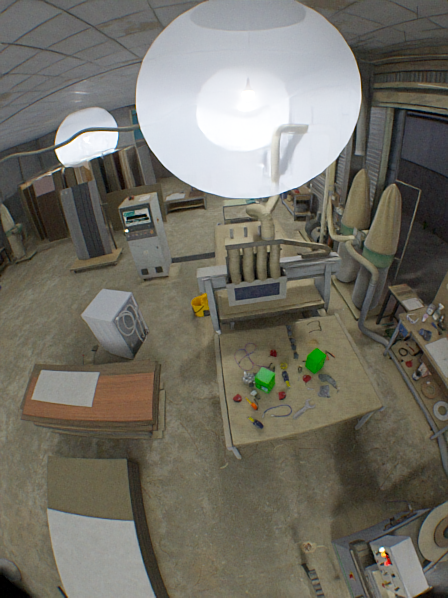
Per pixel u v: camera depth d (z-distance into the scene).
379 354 3.475
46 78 1.541
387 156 3.522
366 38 1.992
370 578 0.662
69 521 0.992
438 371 2.267
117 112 7.740
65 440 2.060
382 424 2.586
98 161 6.052
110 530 1.109
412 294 3.367
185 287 4.740
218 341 2.629
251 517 1.750
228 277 2.780
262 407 2.012
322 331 2.729
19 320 3.659
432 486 1.792
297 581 1.097
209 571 1.158
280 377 2.266
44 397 2.005
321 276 3.148
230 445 1.731
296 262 2.980
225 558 1.320
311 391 2.139
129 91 4.811
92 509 1.240
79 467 1.581
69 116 5.188
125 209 3.844
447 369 2.232
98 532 1.037
